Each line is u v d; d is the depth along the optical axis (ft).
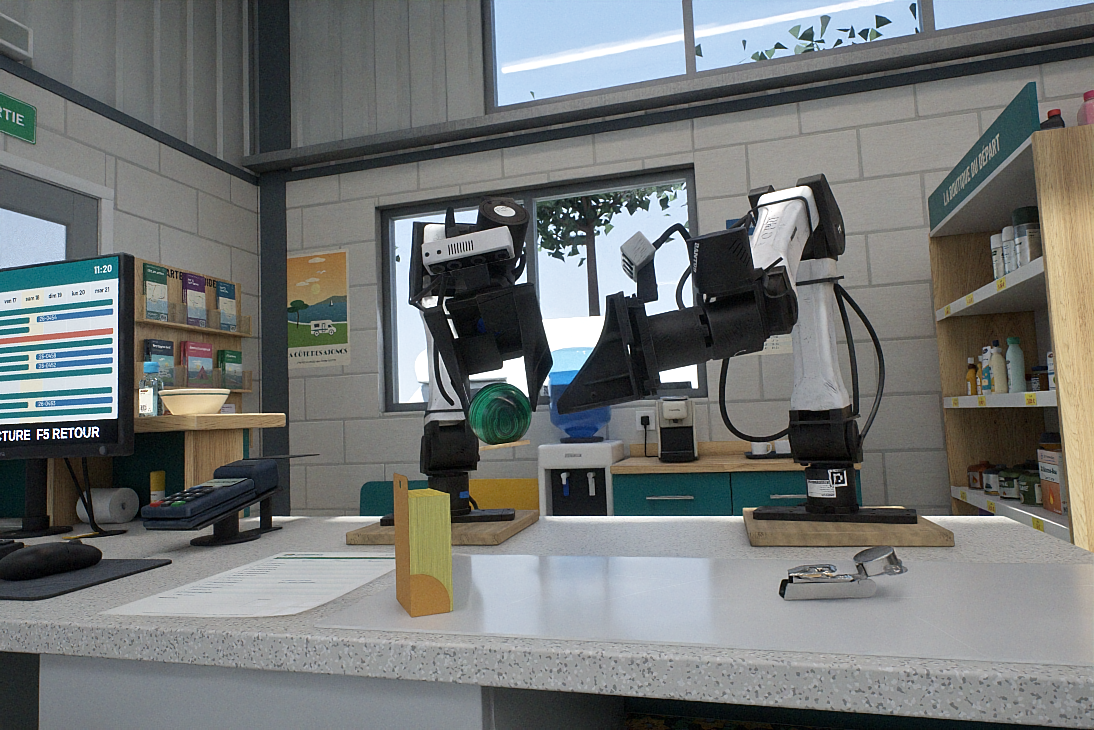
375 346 11.432
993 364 7.200
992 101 9.097
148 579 2.634
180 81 11.011
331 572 2.607
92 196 9.101
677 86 9.883
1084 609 1.758
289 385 11.845
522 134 10.913
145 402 4.693
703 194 10.080
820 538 2.728
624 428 10.189
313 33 12.347
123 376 3.644
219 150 11.717
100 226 9.175
